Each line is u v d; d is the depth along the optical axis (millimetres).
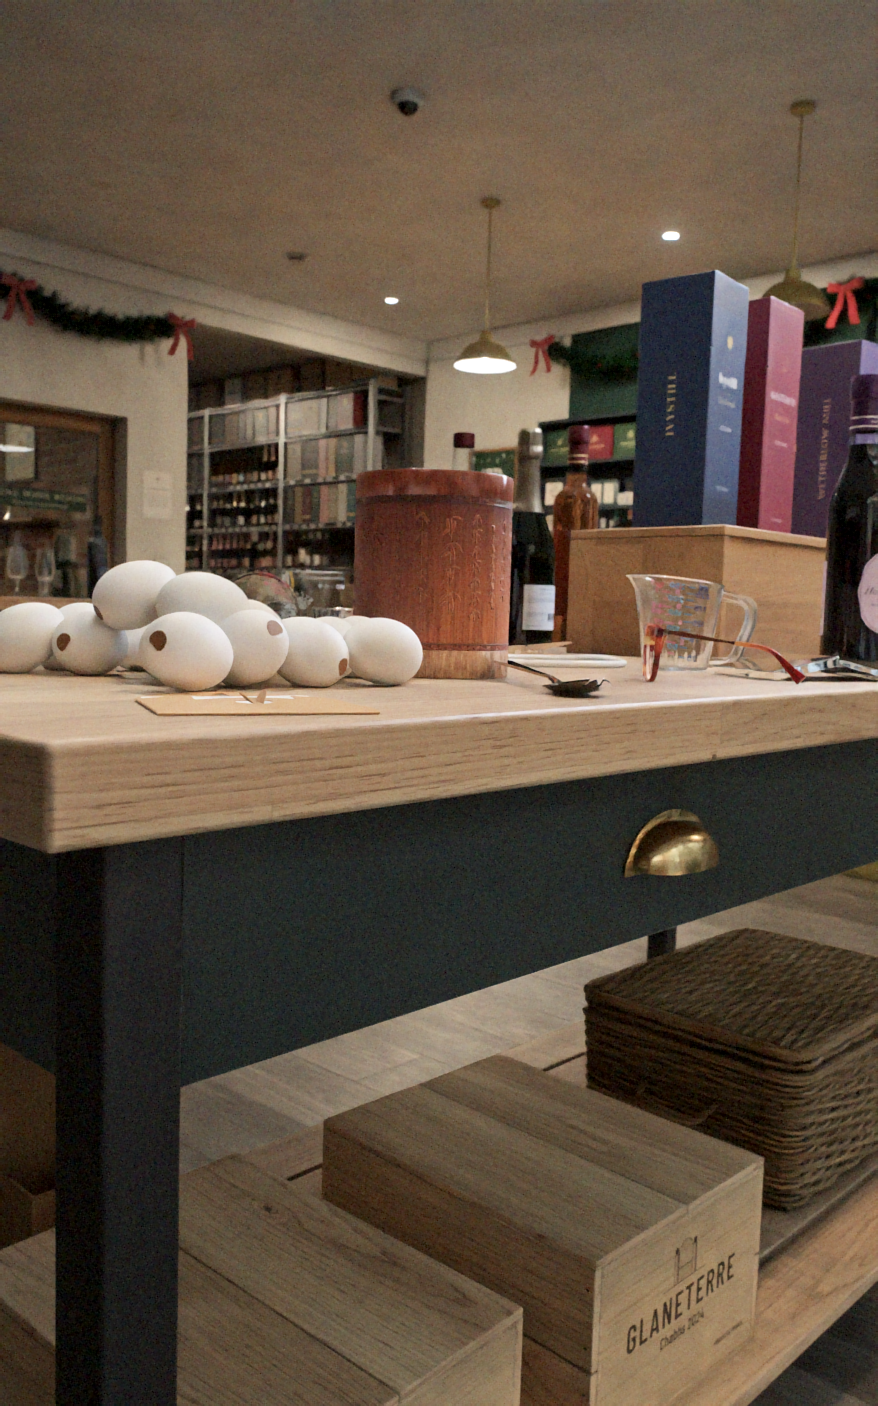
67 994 482
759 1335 1101
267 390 9556
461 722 531
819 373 1712
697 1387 1024
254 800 447
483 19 3861
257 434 9474
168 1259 497
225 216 5874
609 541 1417
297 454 9124
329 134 4827
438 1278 868
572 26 3891
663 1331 975
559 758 586
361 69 4240
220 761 434
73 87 4452
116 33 4022
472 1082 1233
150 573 728
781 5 3724
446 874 614
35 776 389
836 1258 1239
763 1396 1316
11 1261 873
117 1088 471
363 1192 1093
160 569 735
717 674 1004
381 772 496
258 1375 752
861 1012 1437
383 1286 855
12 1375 817
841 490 1171
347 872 562
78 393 6622
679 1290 989
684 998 1472
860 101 4392
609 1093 1482
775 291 4423
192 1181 1003
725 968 1602
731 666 977
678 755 668
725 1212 1035
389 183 5360
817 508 1721
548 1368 935
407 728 505
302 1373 755
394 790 502
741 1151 1091
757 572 1374
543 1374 939
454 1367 779
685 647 1025
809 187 5271
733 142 4798
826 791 940
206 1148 1877
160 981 482
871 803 1007
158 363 6982
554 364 7792
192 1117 1990
